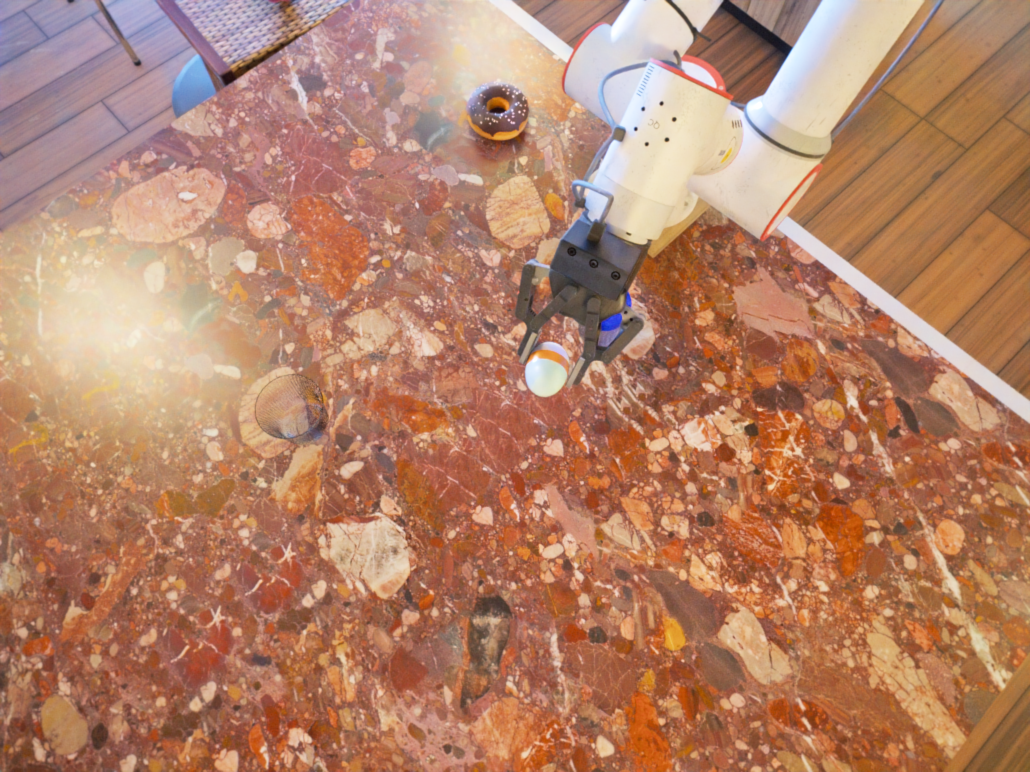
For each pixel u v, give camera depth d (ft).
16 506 3.101
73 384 3.300
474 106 3.719
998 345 6.442
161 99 7.407
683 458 3.181
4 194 6.986
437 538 3.053
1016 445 3.207
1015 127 7.297
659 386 3.303
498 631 2.921
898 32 2.494
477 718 2.807
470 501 3.110
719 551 3.037
